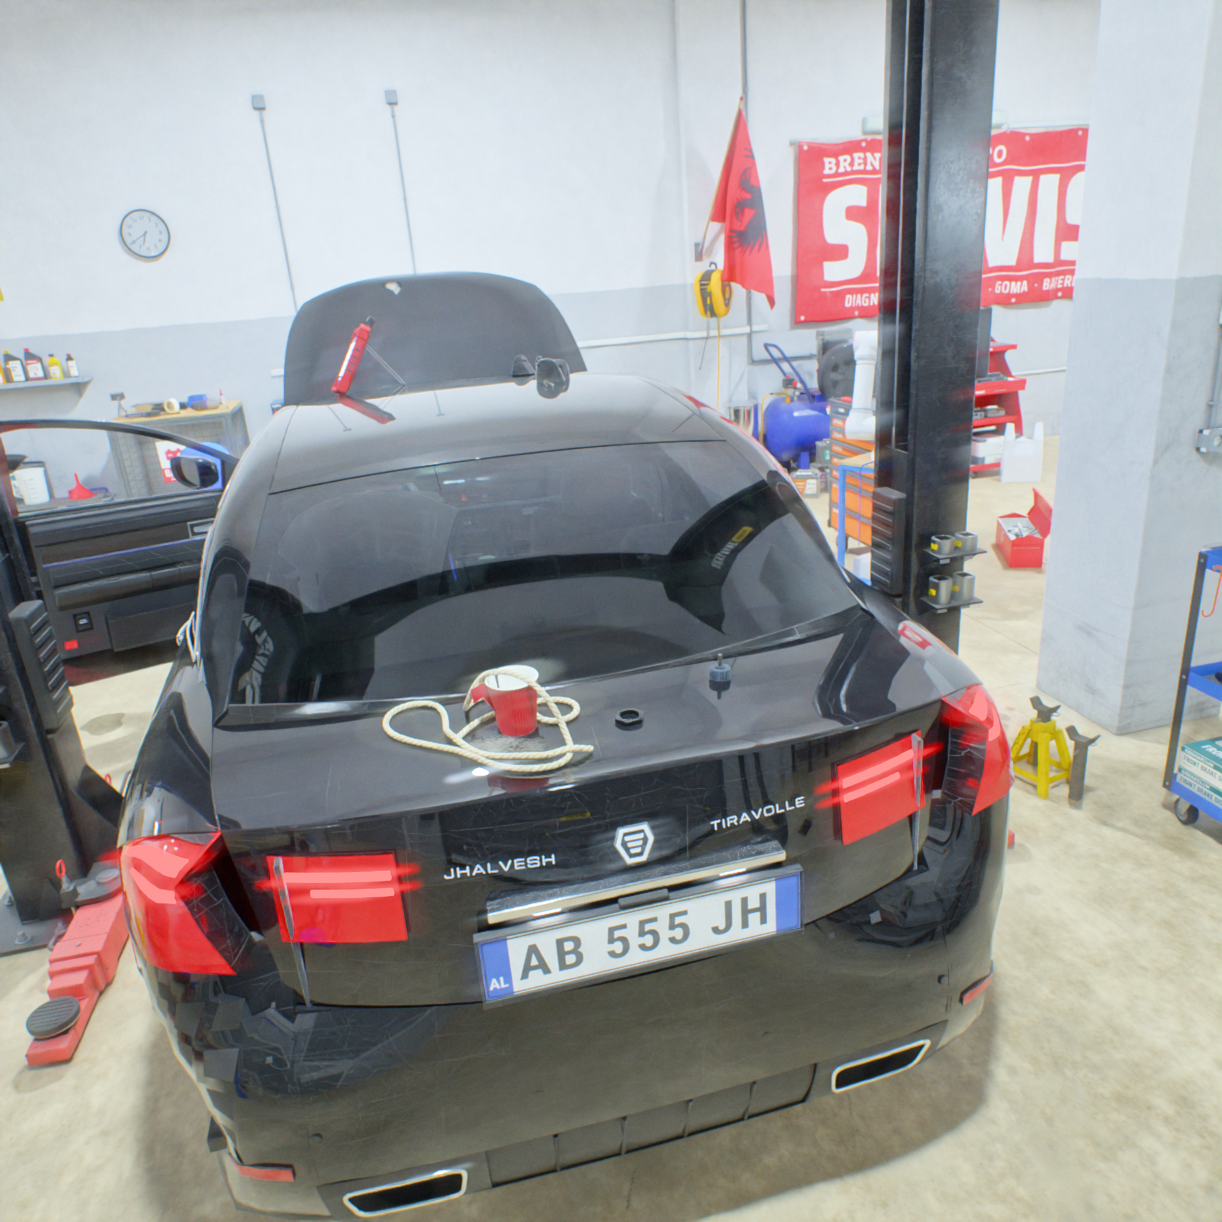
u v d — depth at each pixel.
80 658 3.882
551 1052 1.492
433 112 6.697
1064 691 3.744
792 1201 1.869
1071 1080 2.088
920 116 2.999
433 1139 1.504
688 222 7.257
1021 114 7.734
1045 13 7.513
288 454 2.440
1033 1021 2.253
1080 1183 1.861
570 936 1.423
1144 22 2.902
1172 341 2.997
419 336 4.883
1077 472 3.486
